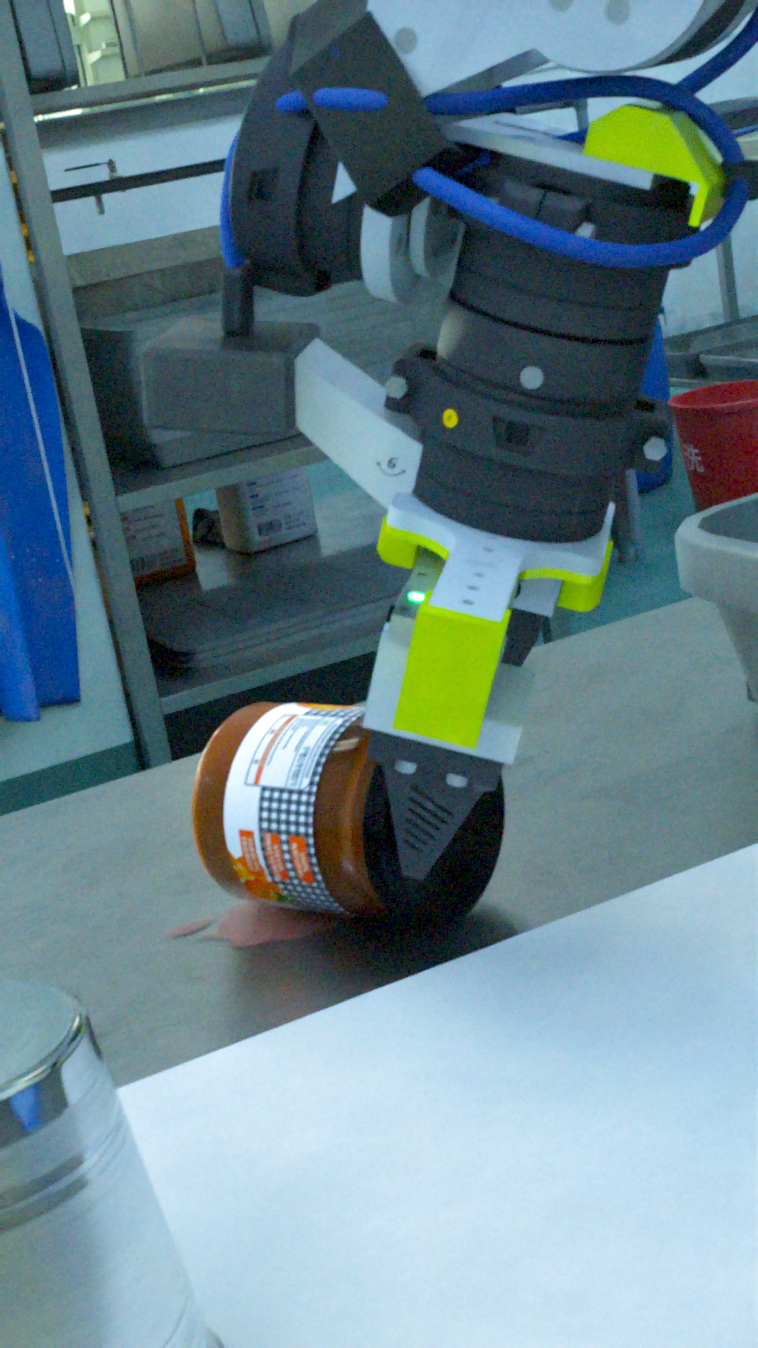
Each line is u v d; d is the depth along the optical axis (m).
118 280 3.714
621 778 0.662
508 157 0.470
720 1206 0.408
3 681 2.956
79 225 5.858
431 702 0.451
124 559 3.120
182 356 0.505
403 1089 0.480
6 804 3.153
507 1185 0.430
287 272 0.517
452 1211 0.424
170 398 0.510
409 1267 0.406
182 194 5.984
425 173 0.461
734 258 7.089
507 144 0.470
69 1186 0.337
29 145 2.920
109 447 3.498
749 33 0.488
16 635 2.924
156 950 0.590
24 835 0.712
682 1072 0.464
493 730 0.474
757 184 0.476
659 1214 0.409
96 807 0.728
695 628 0.818
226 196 0.511
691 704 0.724
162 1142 0.475
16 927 0.627
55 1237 0.335
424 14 0.454
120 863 0.667
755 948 0.521
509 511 0.498
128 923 0.614
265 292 3.627
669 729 0.702
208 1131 0.476
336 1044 0.509
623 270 0.473
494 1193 0.428
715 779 0.646
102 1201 0.342
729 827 0.605
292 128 0.482
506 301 0.478
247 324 0.524
